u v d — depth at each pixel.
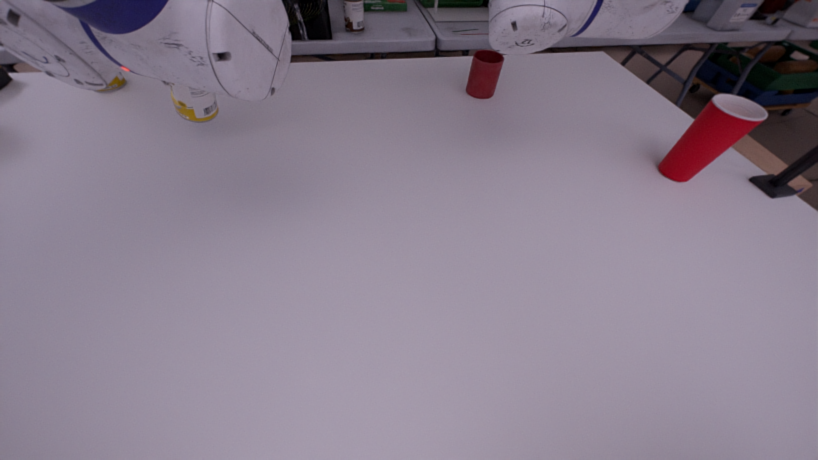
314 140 0.693
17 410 0.356
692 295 0.496
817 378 0.425
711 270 0.529
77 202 0.549
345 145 0.688
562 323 0.456
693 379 0.416
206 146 0.661
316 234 0.533
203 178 0.602
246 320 0.434
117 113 0.717
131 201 0.557
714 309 0.483
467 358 0.418
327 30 1.131
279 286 0.469
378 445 0.353
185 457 0.337
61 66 0.271
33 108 0.713
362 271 0.492
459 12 1.390
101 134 0.668
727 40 1.468
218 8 0.211
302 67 0.902
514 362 0.418
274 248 0.510
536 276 0.503
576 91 0.898
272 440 0.351
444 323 0.446
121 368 0.388
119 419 0.356
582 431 0.372
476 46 1.260
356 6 1.133
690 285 0.508
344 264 0.498
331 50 1.167
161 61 0.240
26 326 0.414
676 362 0.429
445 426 0.368
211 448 0.343
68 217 0.528
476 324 0.448
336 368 0.401
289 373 0.395
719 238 0.575
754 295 0.502
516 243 0.543
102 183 0.580
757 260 0.547
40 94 0.749
